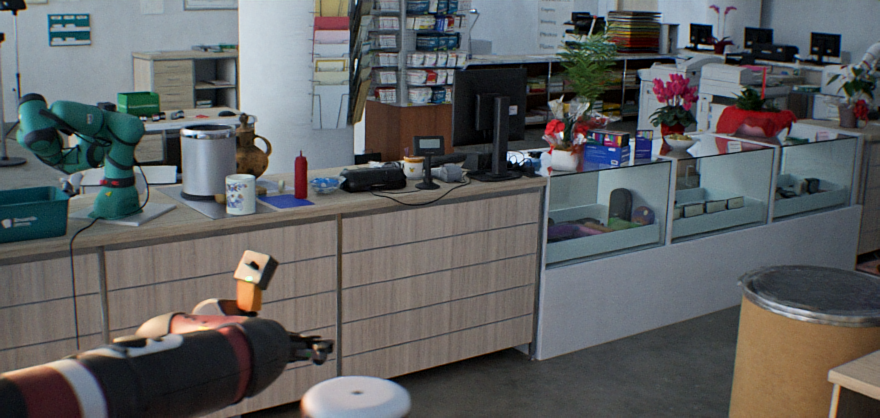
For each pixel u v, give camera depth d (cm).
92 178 481.5
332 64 729.6
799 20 1600.5
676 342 525.5
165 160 617.5
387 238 429.2
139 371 88.6
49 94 1155.4
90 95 1184.7
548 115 1243.7
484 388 461.8
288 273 403.6
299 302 409.5
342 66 733.2
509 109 471.2
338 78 733.8
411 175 459.8
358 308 427.6
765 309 314.6
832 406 246.6
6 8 967.9
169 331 112.4
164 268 371.3
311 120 743.2
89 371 85.2
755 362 321.1
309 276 409.8
